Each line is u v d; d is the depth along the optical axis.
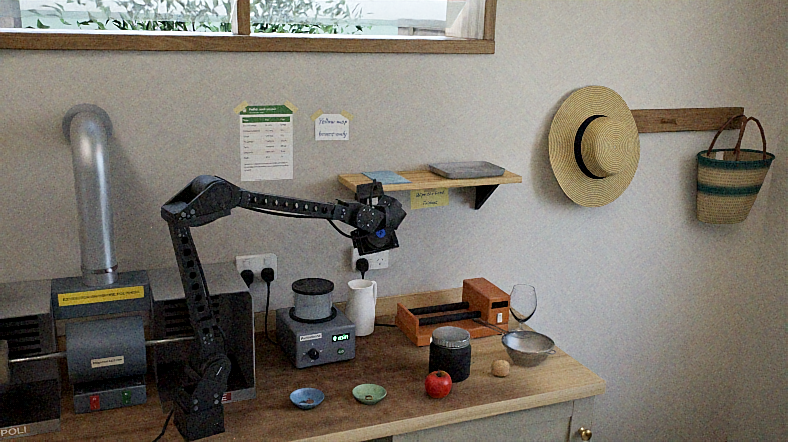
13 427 1.650
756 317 3.022
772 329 2.955
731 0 2.606
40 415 1.744
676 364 2.978
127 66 1.920
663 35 2.534
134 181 2.001
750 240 2.953
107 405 1.781
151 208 2.037
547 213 2.545
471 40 2.251
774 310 2.940
